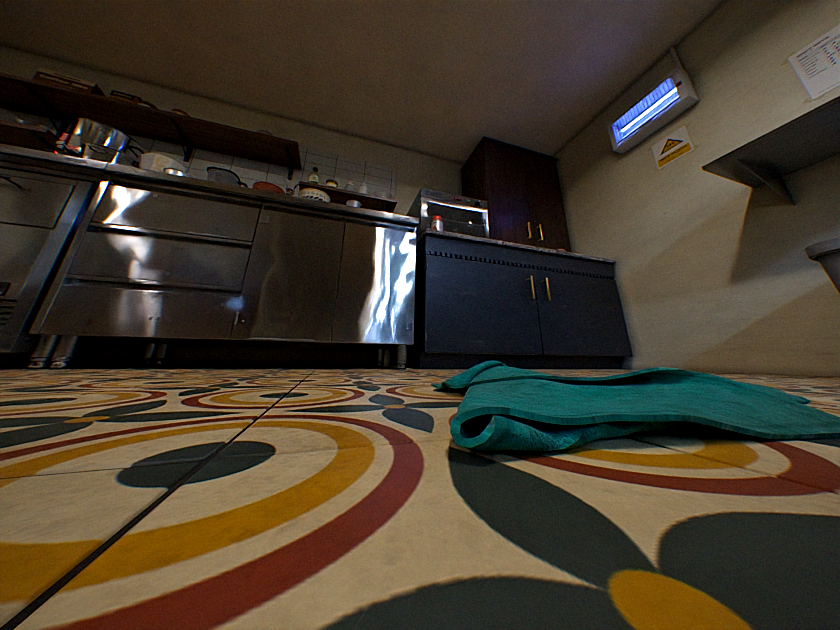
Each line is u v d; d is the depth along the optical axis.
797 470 0.101
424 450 0.118
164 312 0.843
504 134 1.977
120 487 0.082
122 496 0.077
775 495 0.081
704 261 1.196
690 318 1.219
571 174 1.976
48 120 1.404
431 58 1.484
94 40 1.418
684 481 0.090
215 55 1.482
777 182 0.979
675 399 0.182
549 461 0.107
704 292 1.183
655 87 1.400
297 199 1.060
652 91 1.414
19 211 0.794
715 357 1.126
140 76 1.597
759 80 1.096
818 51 0.960
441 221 1.378
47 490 0.080
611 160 1.682
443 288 1.174
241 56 1.485
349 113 1.823
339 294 1.032
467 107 1.769
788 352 0.948
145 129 1.470
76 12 1.303
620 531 0.063
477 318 1.183
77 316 0.776
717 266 1.152
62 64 1.514
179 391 0.310
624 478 0.092
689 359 1.206
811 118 0.766
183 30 1.370
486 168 1.844
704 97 1.264
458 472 0.095
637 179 1.516
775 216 1.013
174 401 0.240
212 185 0.974
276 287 0.968
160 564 0.052
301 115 1.842
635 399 0.194
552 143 2.054
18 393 0.278
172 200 0.945
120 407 0.209
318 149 1.874
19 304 0.739
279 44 1.426
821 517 0.070
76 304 0.783
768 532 0.064
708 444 0.132
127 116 1.392
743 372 1.045
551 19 1.308
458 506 0.073
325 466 0.099
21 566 0.051
